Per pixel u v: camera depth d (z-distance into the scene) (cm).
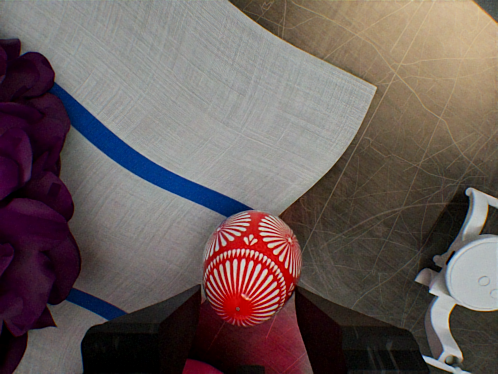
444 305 27.1
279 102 26.4
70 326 33.5
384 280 29.5
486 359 30.6
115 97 27.5
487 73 24.8
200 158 28.2
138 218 30.0
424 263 28.8
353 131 26.4
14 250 20.7
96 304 32.6
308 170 27.6
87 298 32.5
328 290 30.2
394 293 29.7
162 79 26.8
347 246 29.0
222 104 26.9
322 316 19.2
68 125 26.8
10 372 23.6
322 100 26.1
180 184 28.9
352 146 26.9
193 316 22.3
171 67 26.5
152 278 31.3
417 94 25.6
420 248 28.5
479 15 24.0
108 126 28.2
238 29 25.4
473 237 24.2
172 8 25.4
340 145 26.8
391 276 29.4
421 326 30.3
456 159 26.5
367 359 16.3
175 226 29.9
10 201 18.9
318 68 25.6
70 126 26.9
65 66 27.3
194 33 25.7
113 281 31.8
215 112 27.1
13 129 19.5
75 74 27.3
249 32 25.4
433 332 25.9
